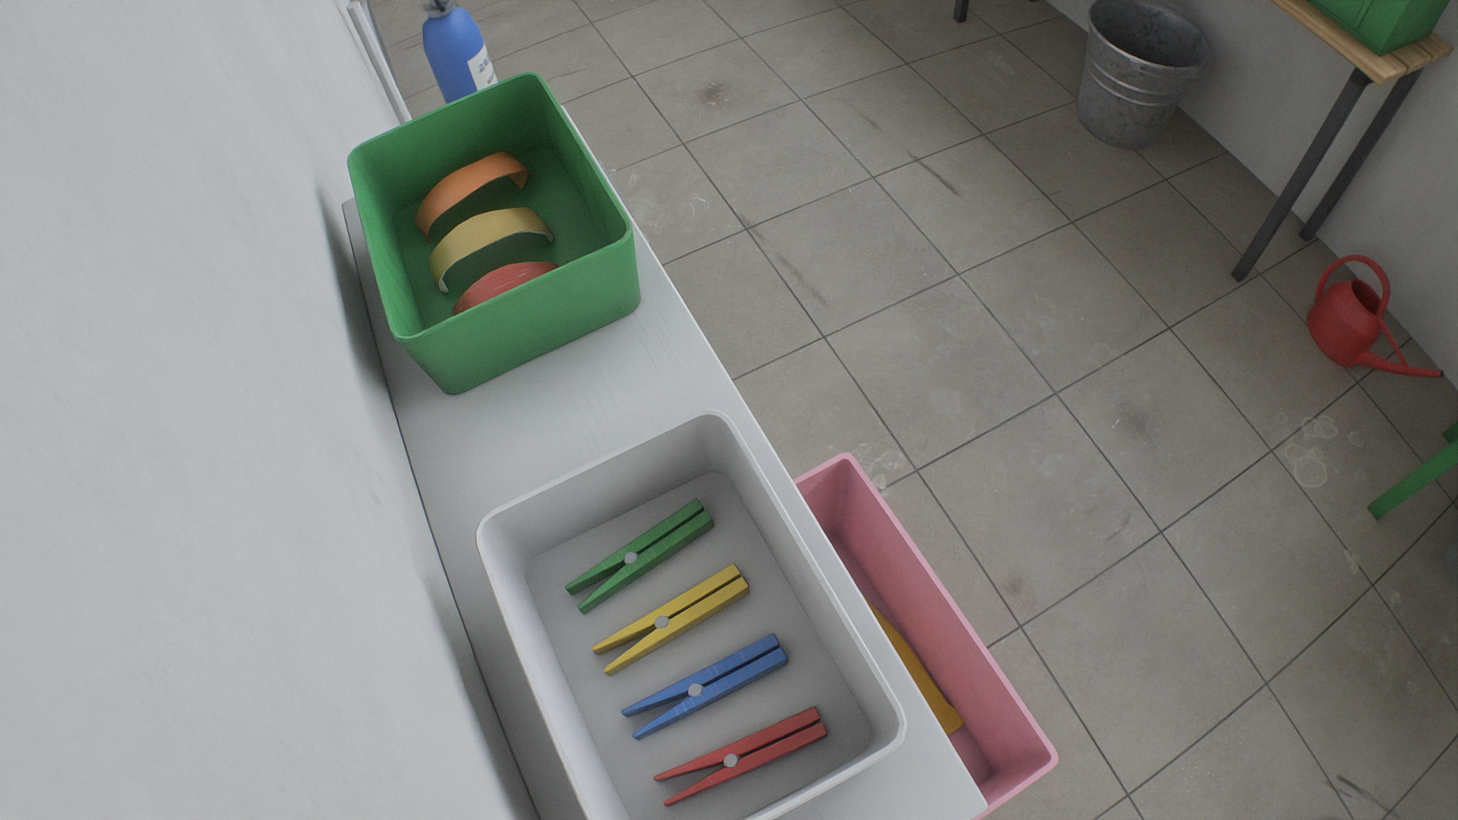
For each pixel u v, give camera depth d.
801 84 1.760
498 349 0.393
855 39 1.842
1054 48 1.802
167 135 0.220
